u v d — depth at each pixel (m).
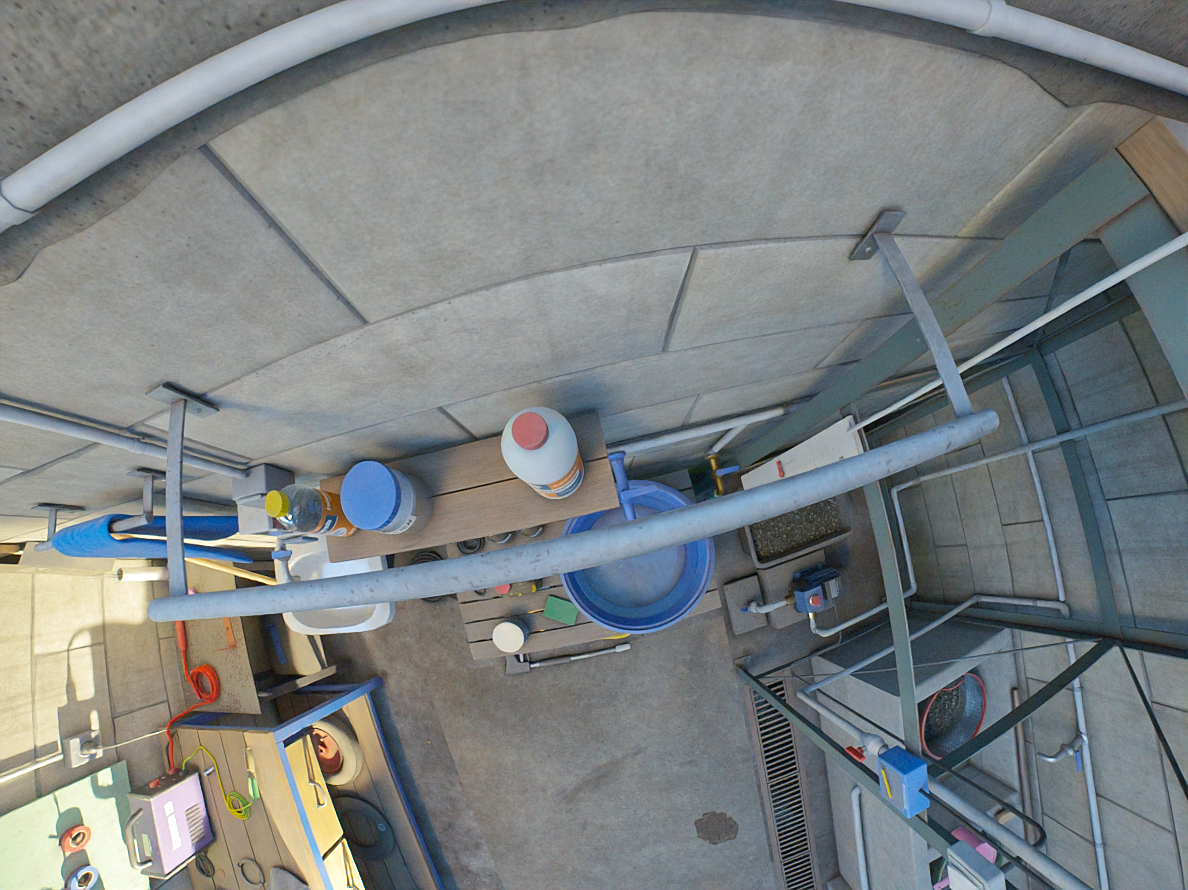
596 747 1.620
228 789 0.799
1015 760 0.892
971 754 0.569
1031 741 0.885
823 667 1.575
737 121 0.201
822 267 0.390
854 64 0.157
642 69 0.160
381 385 0.422
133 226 0.132
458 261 0.279
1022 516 0.989
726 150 0.225
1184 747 0.457
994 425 0.255
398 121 0.156
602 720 1.656
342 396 0.416
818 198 0.281
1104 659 0.672
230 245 0.177
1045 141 0.202
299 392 0.375
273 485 0.531
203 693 0.973
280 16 0.087
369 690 1.535
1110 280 0.173
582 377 0.548
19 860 0.379
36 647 0.581
